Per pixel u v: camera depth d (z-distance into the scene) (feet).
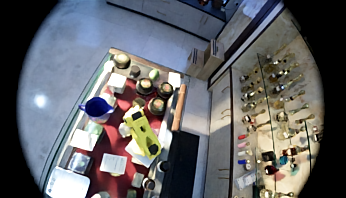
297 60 3.447
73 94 4.877
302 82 3.164
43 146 3.871
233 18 6.333
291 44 3.758
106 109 2.140
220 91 5.804
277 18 3.327
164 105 2.357
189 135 5.567
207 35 8.195
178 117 2.371
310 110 2.770
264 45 4.191
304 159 2.565
